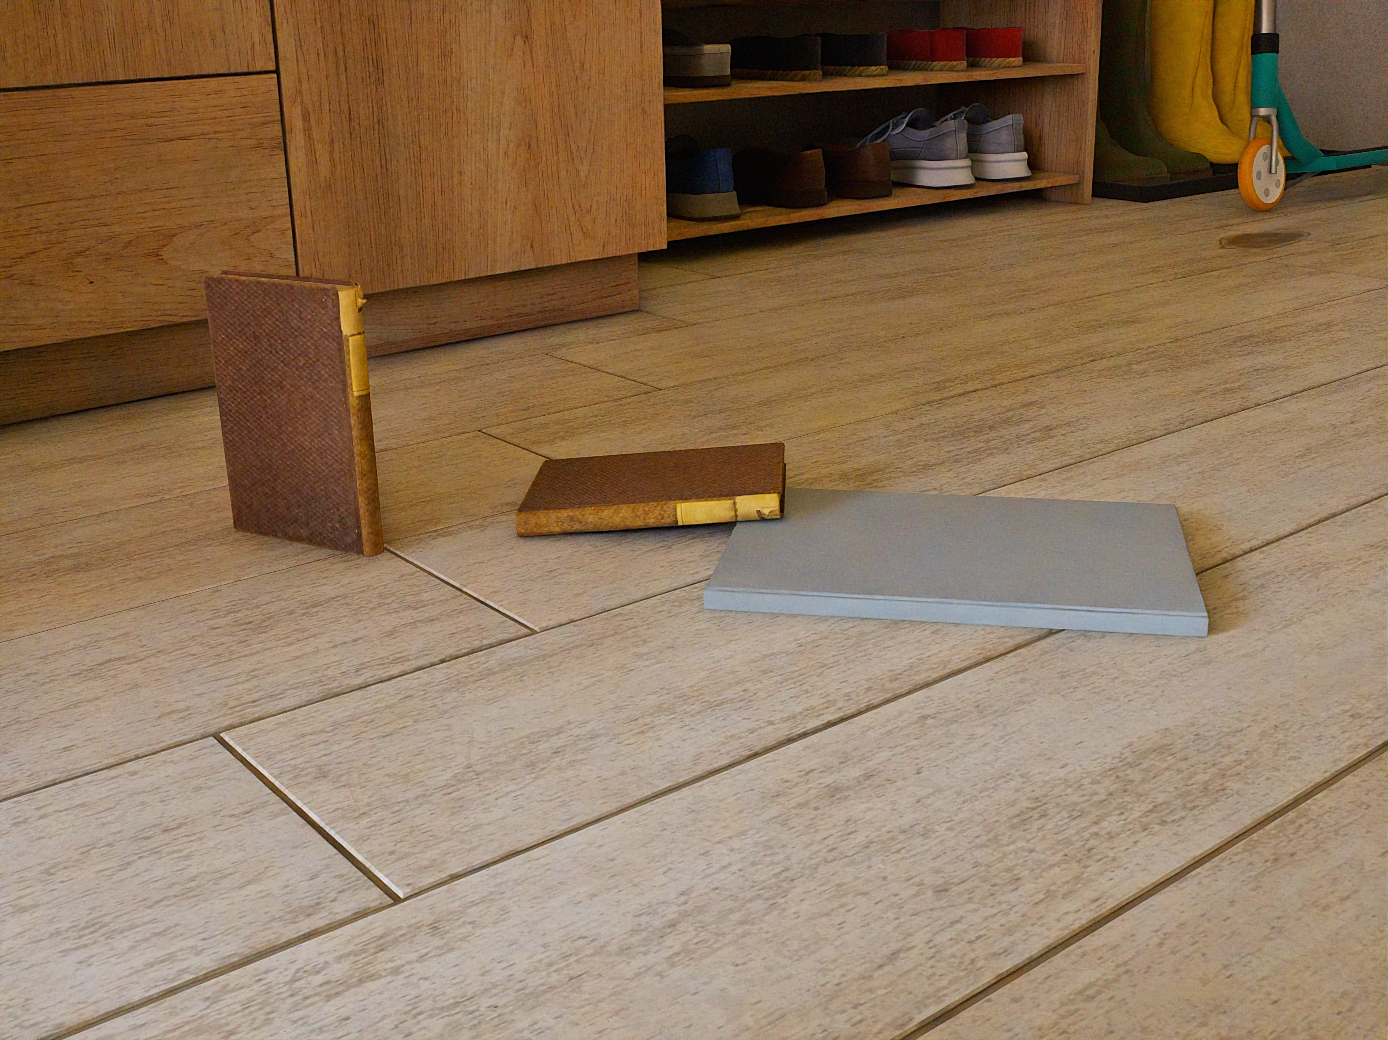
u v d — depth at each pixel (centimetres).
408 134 151.0
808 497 112.2
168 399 147.7
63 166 131.3
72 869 68.8
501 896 66.3
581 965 61.6
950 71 237.0
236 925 64.5
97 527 112.9
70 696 85.8
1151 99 304.3
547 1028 57.8
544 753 78.6
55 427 139.1
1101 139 275.4
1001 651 89.4
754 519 107.2
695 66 207.9
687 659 89.1
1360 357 154.9
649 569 102.7
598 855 69.3
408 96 150.0
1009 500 110.8
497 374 154.2
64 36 128.6
